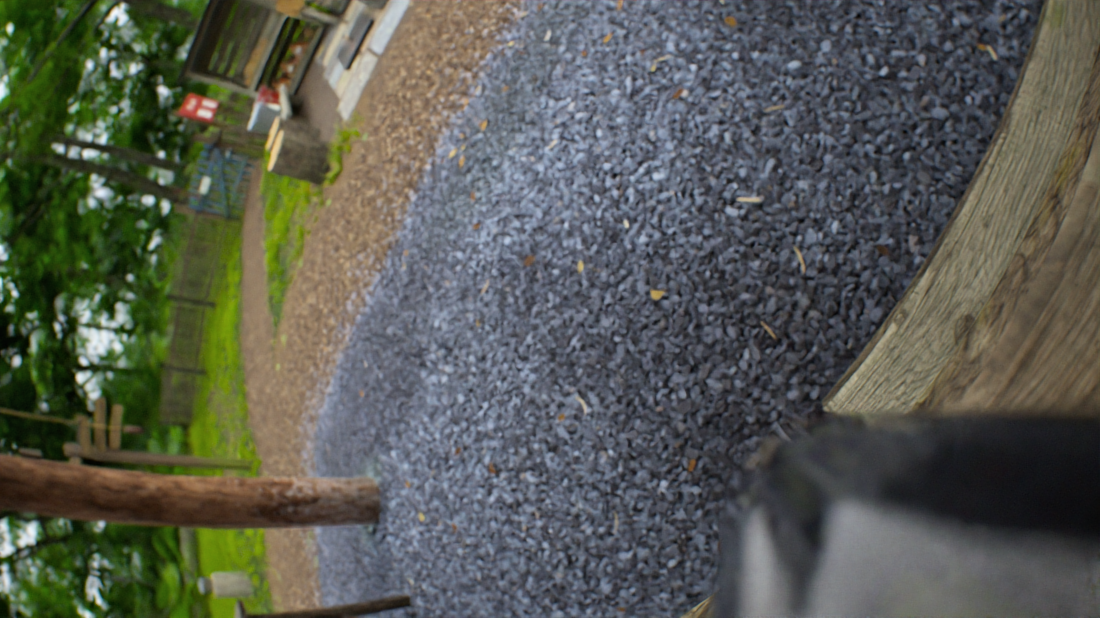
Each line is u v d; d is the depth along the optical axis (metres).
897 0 0.712
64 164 7.890
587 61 1.419
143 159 12.923
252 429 4.109
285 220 3.910
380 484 1.957
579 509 1.187
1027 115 0.278
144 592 14.446
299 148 3.036
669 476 1.007
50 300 12.850
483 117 1.790
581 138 1.397
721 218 1.018
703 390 0.994
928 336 0.356
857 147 0.795
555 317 1.351
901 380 0.371
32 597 11.741
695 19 1.132
